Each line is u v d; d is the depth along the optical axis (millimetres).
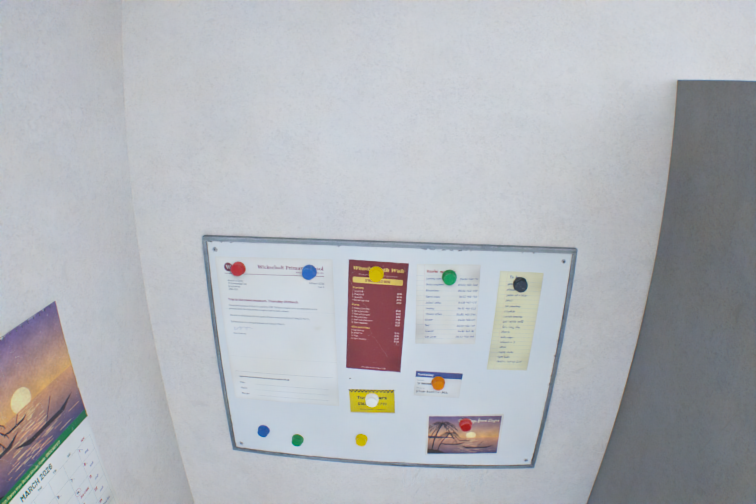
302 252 801
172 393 939
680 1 619
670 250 697
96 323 707
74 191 643
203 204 802
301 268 810
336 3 682
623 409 826
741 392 478
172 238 828
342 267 802
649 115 683
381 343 839
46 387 573
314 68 716
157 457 888
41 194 569
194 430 965
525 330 807
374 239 793
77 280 658
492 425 874
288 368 875
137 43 724
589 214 744
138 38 721
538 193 743
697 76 653
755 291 471
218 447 973
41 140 559
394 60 702
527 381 838
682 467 586
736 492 448
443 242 783
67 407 617
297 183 776
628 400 810
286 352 864
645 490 685
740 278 504
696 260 616
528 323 802
